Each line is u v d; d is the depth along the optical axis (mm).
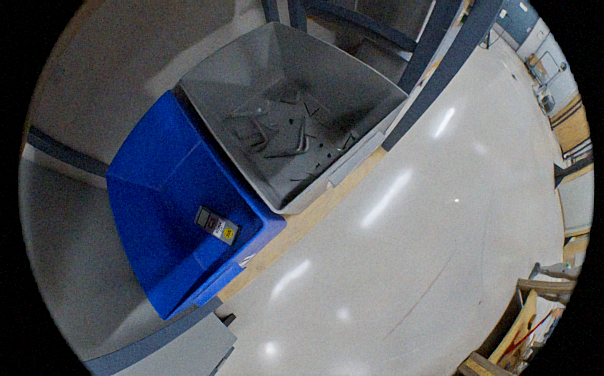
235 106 489
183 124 390
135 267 202
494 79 689
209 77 346
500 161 537
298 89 507
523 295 283
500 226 466
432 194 530
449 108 614
